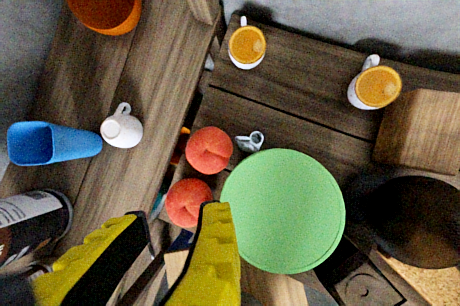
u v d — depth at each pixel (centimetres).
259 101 37.0
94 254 8.7
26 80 39.6
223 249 7.6
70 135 31.8
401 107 30.9
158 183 38.1
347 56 35.4
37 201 35.6
